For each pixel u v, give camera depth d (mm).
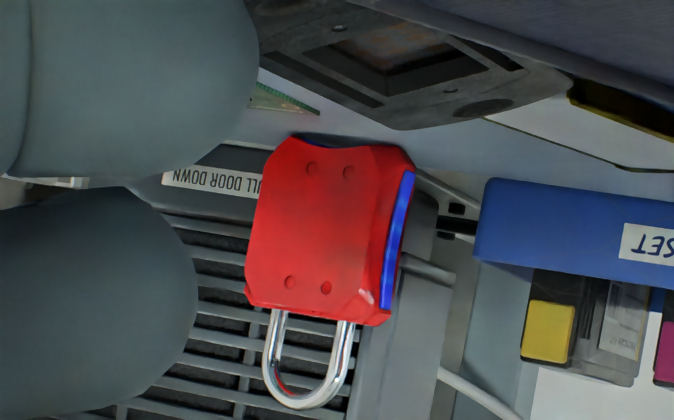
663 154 438
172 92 155
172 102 155
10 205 671
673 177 514
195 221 626
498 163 554
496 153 534
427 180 627
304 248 555
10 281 169
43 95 149
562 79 365
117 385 179
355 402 596
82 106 151
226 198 623
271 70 334
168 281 179
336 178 554
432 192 657
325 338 607
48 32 148
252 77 164
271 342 565
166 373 625
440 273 653
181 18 155
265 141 608
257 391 612
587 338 602
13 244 171
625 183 545
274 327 566
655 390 824
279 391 561
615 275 575
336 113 514
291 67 335
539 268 586
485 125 485
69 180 337
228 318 620
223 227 622
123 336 175
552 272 597
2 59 146
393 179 549
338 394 599
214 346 620
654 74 302
